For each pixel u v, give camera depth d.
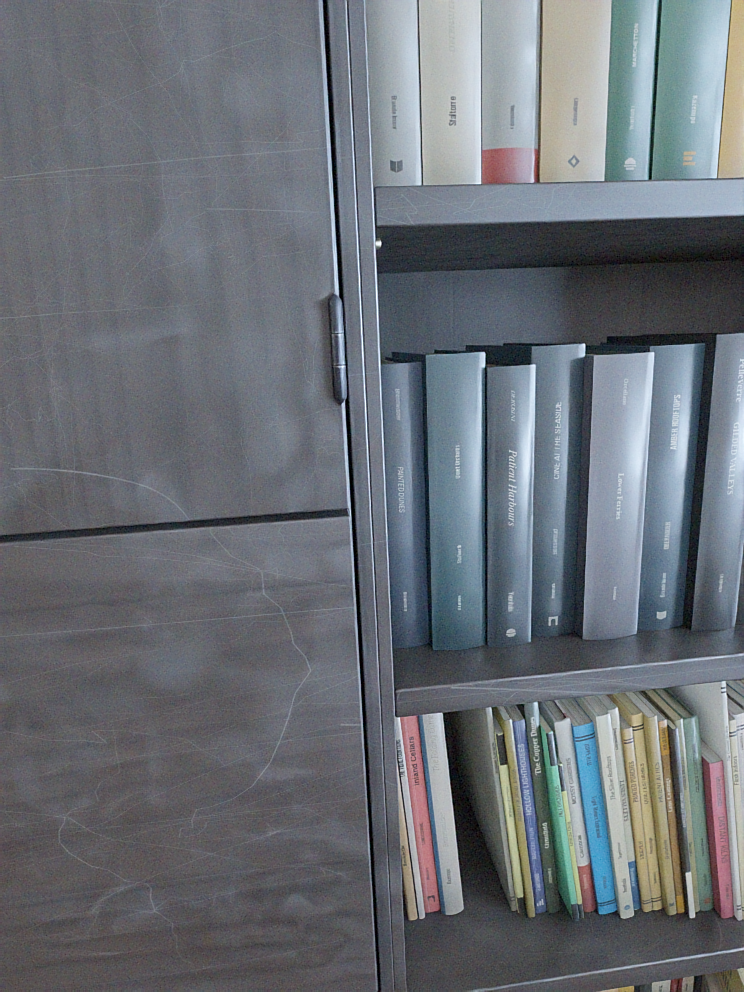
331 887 0.424
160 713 0.379
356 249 0.348
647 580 0.482
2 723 0.369
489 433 0.439
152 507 0.349
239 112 0.308
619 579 0.470
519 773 0.525
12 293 0.315
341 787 0.406
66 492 0.341
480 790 0.613
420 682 0.435
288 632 0.376
